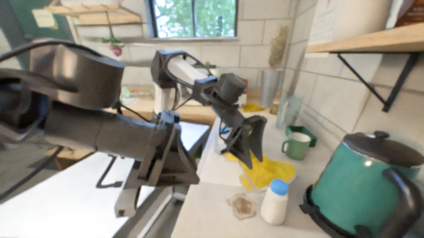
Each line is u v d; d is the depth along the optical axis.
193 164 0.276
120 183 0.250
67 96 0.149
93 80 0.150
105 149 0.184
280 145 0.710
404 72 0.408
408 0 0.225
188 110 1.186
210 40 1.437
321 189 0.367
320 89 0.823
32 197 0.466
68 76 0.143
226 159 0.597
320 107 0.811
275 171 0.538
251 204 0.420
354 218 0.311
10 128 0.135
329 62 0.757
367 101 0.524
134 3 1.395
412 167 0.252
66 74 0.142
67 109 0.166
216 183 0.490
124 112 1.193
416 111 0.380
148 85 1.728
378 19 0.341
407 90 0.403
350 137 0.326
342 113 0.642
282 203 0.343
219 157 0.620
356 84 0.577
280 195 0.338
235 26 1.450
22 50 0.127
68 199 0.460
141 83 1.729
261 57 1.438
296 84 1.159
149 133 0.200
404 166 0.247
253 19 1.318
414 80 0.389
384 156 0.265
